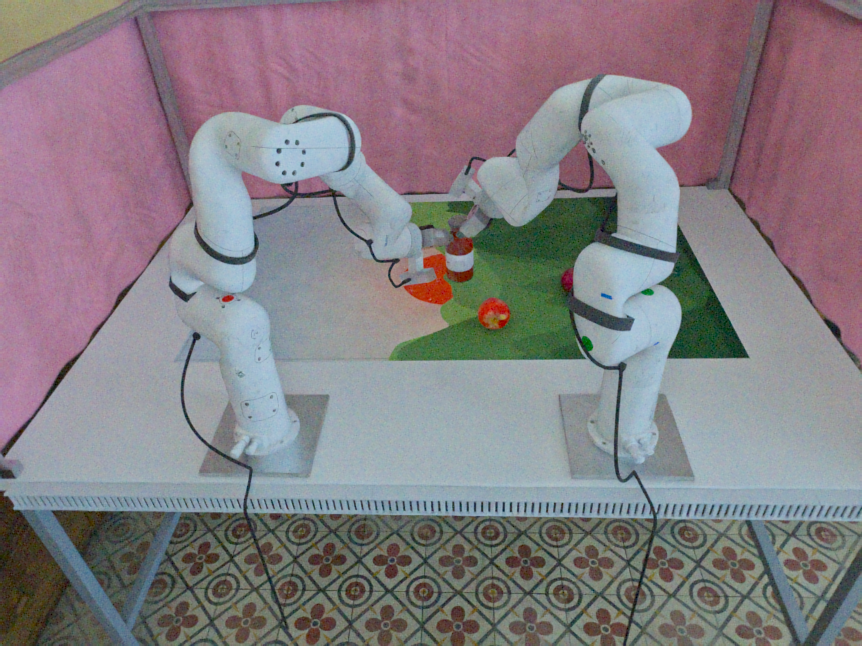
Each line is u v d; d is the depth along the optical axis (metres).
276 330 1.526
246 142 0.918
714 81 1.807
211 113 1.958
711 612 1.755
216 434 1.250
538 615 1.779
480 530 2.008
